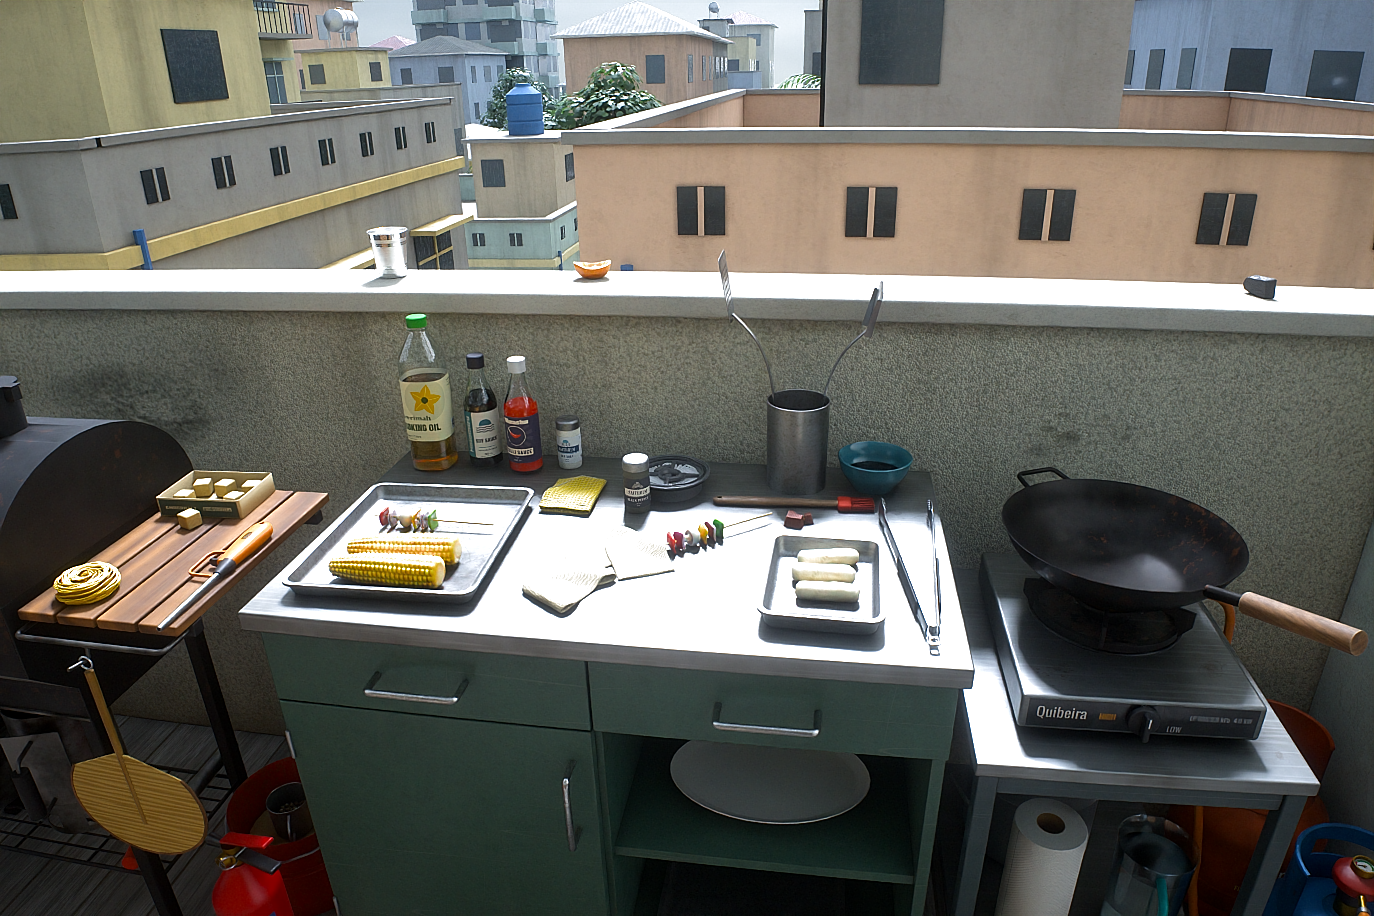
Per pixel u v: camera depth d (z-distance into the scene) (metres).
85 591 1.166
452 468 1.593
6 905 1.637
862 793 1.372
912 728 1.108
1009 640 1.270
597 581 1.217
